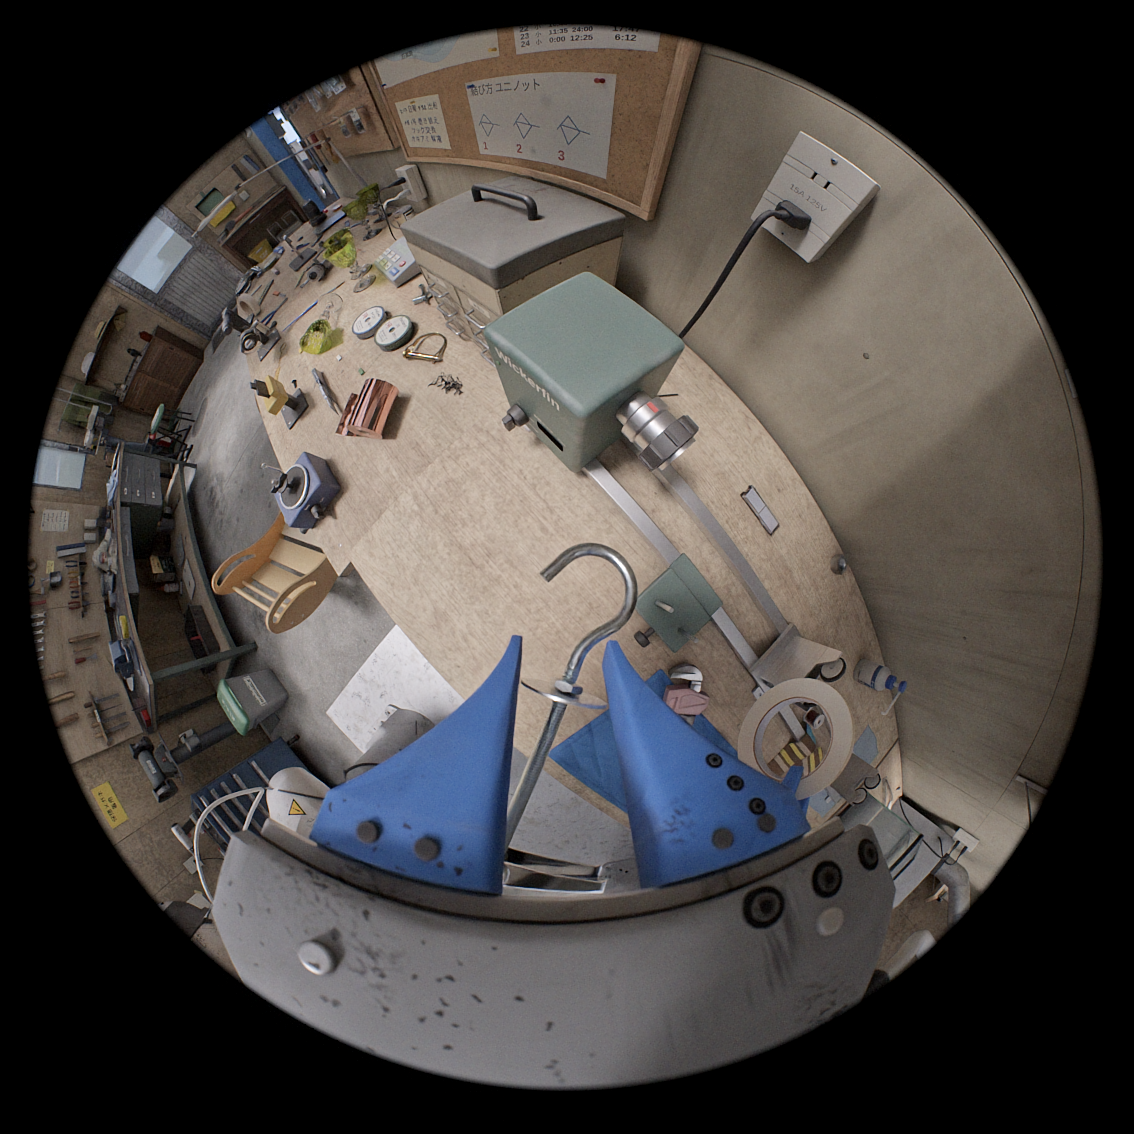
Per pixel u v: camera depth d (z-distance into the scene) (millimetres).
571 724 384
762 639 384
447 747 53
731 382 373
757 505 376
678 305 323
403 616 380
